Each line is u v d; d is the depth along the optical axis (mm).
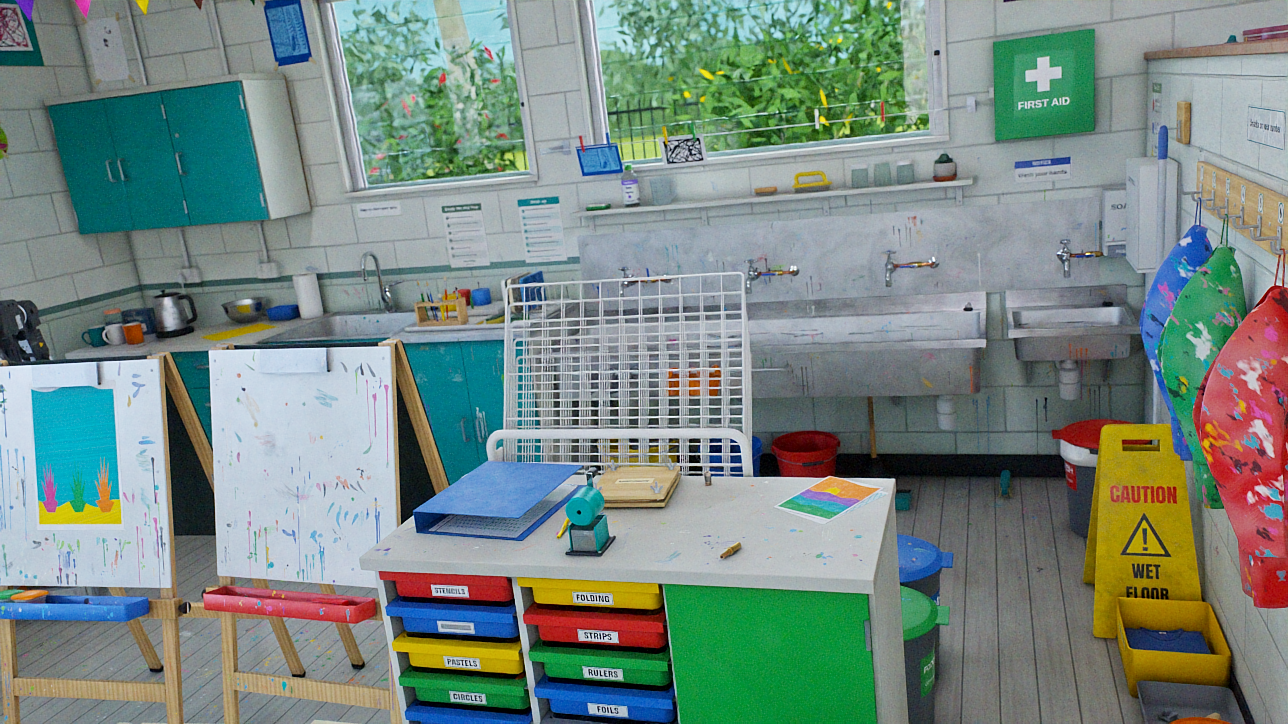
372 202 4935
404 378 2686
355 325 5029
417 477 2876
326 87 4840
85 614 2753
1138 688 2687
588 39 4439
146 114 4793
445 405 4401
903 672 2368
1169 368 2430
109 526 2852
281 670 3421
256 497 2786
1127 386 4085
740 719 2031
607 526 2126
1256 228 2201
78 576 2888
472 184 4723
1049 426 4219
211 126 4700
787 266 4382
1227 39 3675
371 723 3049
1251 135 2301
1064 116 3750
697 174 4399
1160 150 3072
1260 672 2388
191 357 4766
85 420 2862
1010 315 3994
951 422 4023
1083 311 3976
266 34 4873
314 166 4984
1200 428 2013
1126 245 3494
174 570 2819
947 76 3988
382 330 4987
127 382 2819
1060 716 2718
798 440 4422
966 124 4012
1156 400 3261
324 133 4918
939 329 4187
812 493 2260
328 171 4967
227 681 2856
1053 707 2758
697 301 4551
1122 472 3038
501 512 2214
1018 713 2749
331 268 5109
